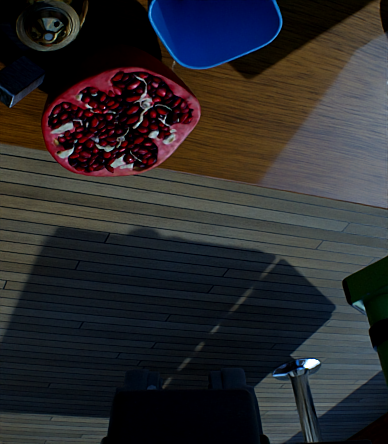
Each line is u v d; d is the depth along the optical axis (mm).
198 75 547
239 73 551
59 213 2063
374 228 2362
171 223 2178
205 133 600
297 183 672
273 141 620
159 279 2421
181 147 610
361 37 536
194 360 2964
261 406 3509
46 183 1950
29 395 3040
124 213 2107
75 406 3196
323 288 2634
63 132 501
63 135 503
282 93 575
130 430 148
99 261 2286
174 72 541
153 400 160
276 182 666
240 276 2479
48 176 1929
